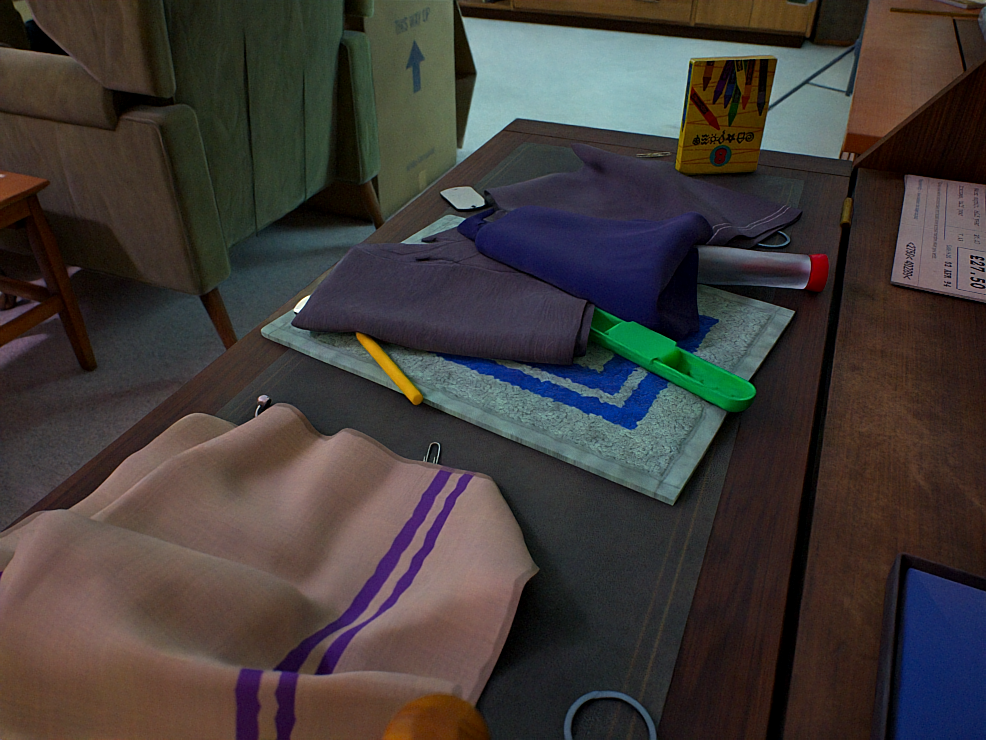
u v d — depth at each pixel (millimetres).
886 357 463
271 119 1737
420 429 411
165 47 1347
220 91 1557
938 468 386
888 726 274
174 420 419
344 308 469
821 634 309
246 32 1558
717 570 335
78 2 1319
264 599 290
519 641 306
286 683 248
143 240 1584
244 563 327
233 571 294
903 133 679
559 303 471
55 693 263
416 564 335
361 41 1931
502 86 3518
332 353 462
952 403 428
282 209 1920
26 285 1671
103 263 1675
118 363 1772
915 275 536
